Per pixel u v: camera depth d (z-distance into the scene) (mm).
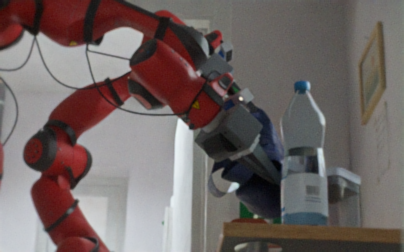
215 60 2550
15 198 5670
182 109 1872
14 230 5597
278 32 3893
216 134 1899
